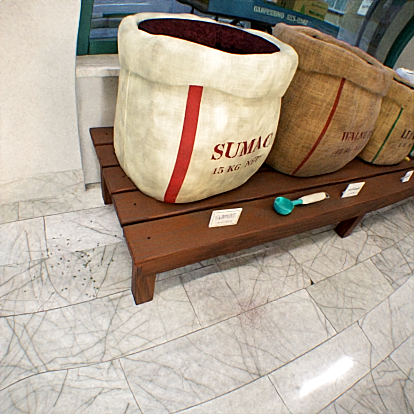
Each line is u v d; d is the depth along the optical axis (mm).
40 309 697
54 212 953
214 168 608
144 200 689
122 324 722
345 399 641
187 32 681
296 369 708
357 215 965
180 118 532
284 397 641
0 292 690
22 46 631
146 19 619
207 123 532
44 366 581
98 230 933
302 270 970
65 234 896
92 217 970
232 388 649
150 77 505
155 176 620
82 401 544
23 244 832
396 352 764
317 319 836
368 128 790
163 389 620
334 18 9300
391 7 1504
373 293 943
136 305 768
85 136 953
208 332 750
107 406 551
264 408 613
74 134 900
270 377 683
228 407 608
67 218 946
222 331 759
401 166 1148
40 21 612
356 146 838
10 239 832
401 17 1454
